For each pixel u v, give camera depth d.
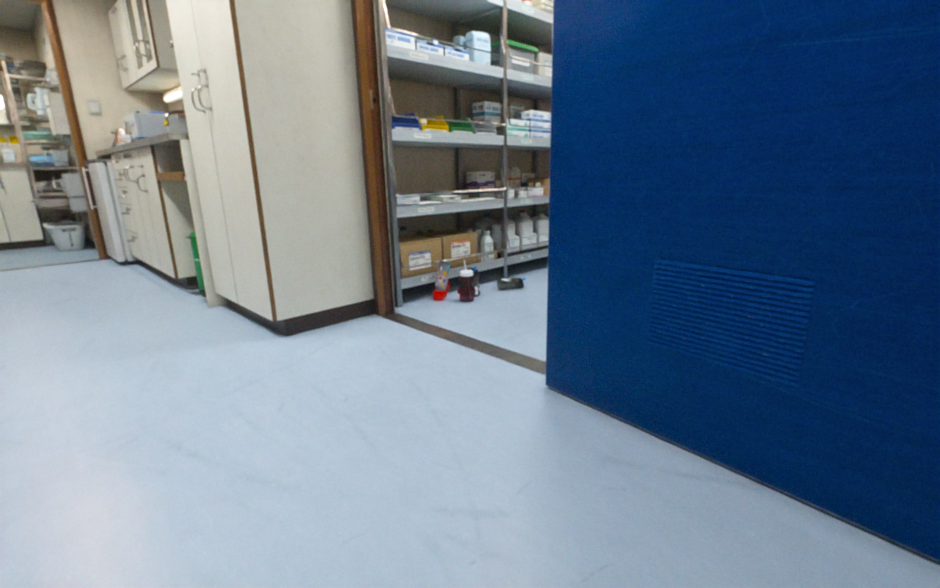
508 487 1.067
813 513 0.972
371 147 2.148
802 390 0.957
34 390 1.593
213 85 1.975
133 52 3.509
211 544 0.916
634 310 1.232
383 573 0.843
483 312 2.391
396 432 1.300
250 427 1.337
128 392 1.567
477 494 1.045
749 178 0.964
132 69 3.626
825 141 0.856
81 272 3.562
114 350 1.948
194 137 2.282
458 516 0.979
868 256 0.837
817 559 0.858
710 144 1.012
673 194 1.095
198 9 1.928
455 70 2.548
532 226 3.312
